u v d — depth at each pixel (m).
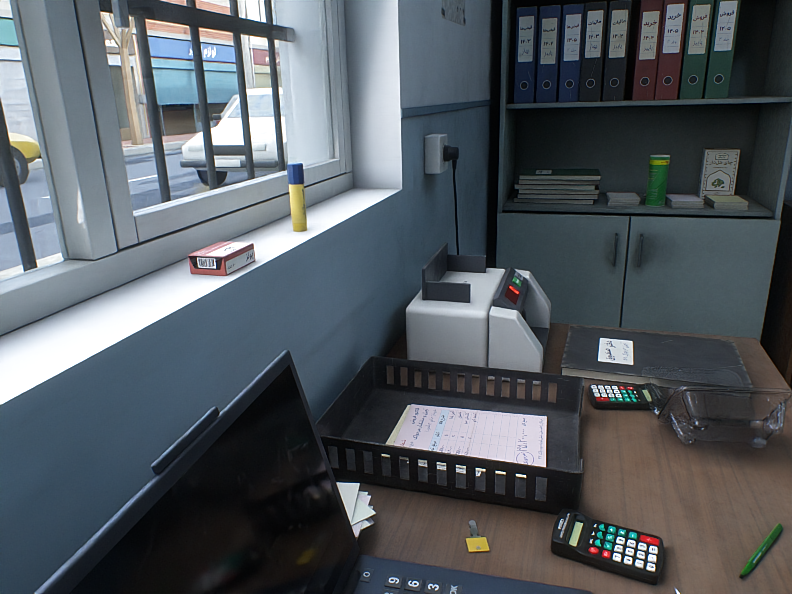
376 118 1.191
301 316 0.803
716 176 2.274
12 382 0.415
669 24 1.980
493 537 0.683
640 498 0.741
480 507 0.734
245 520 0.464
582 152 2.493
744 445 0.843
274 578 0.484
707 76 2.004
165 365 0.539
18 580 0.405
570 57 2.106
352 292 0.983
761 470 0.787
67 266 0.572
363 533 0.696
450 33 1.548
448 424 0.904
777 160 2.022
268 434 0.519
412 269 1.336
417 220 1.350
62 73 0.539
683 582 0.613
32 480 0.411
